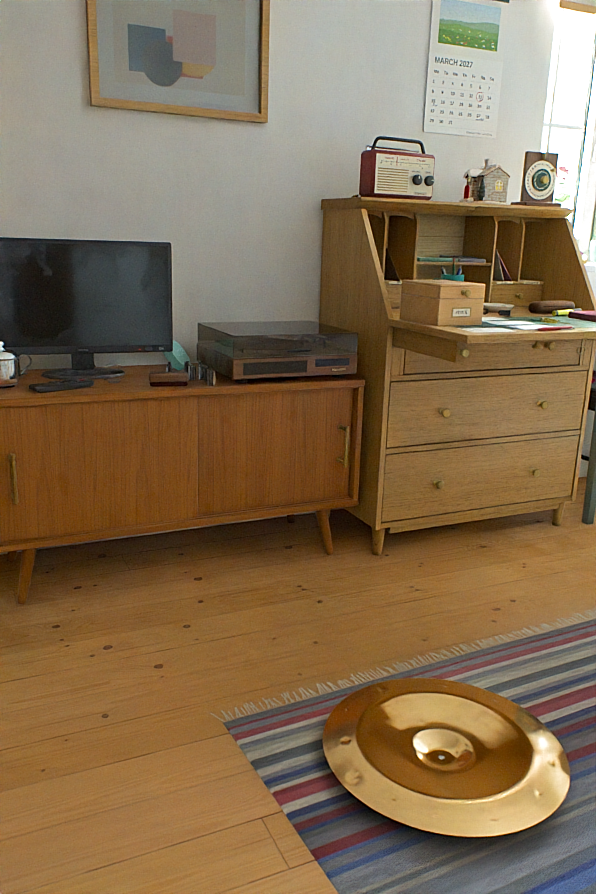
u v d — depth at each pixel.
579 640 1.932
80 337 2.120
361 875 1.203
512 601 2.134
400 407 2.272
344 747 1.443
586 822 1.330
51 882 1.178
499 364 2.386
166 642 1.863
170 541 2.466
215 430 2.114
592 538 2.608
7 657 1.779
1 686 1.668
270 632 1.925
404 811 1.293
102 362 2.330
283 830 1.292
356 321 2.343
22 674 1.714
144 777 1.405
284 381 2.170
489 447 2.454
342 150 2.480
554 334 1.971
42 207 2.152
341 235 2.384
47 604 2.032
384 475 2.311
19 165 2.102
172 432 2.045
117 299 2.129
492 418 2.429
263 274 2.474
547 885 1.198
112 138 2.183
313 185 2.469
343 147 2.479
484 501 2.503
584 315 2.290
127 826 1.290
